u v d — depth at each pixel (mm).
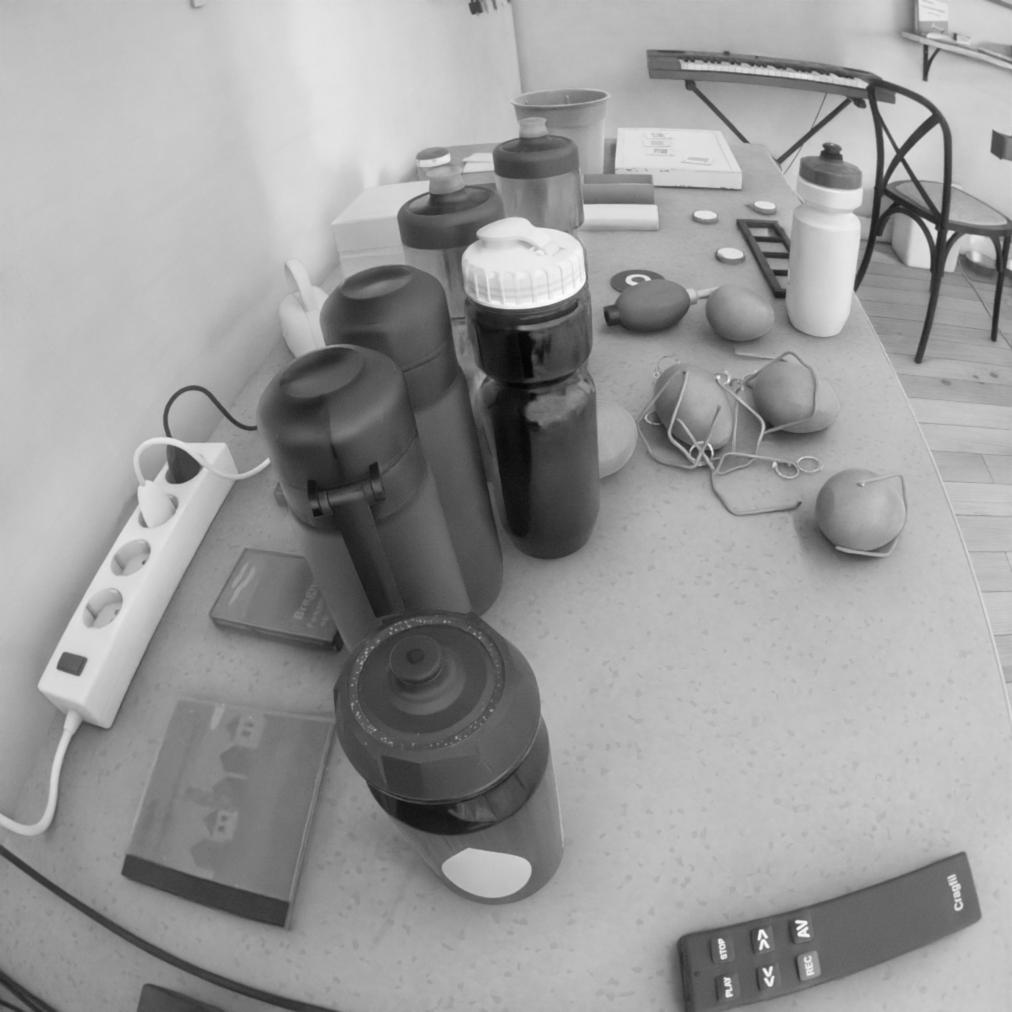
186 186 602
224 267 698
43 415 449
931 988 231
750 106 2290
